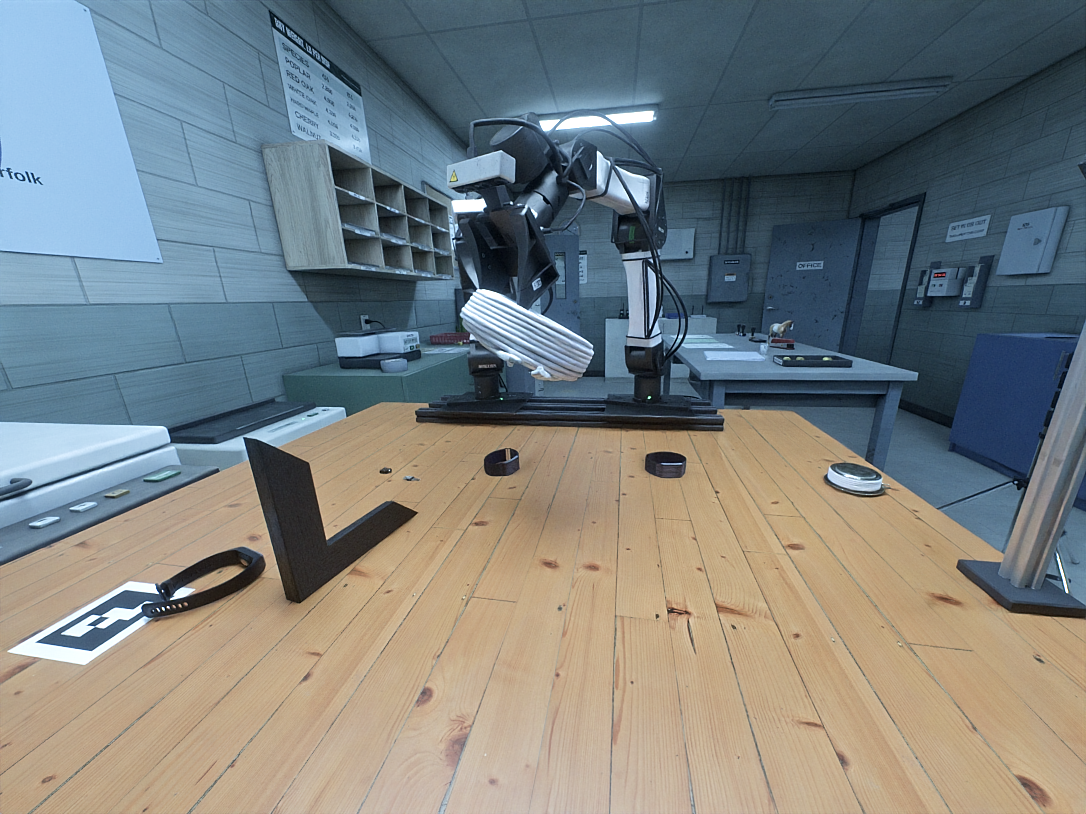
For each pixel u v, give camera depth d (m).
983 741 0.248
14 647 0.336
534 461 0.696
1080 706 0.268
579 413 0.876
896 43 2.384
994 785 0.226
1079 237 2.482
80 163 1.064
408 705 0.279
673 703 0.276
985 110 3.134
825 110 3.238
